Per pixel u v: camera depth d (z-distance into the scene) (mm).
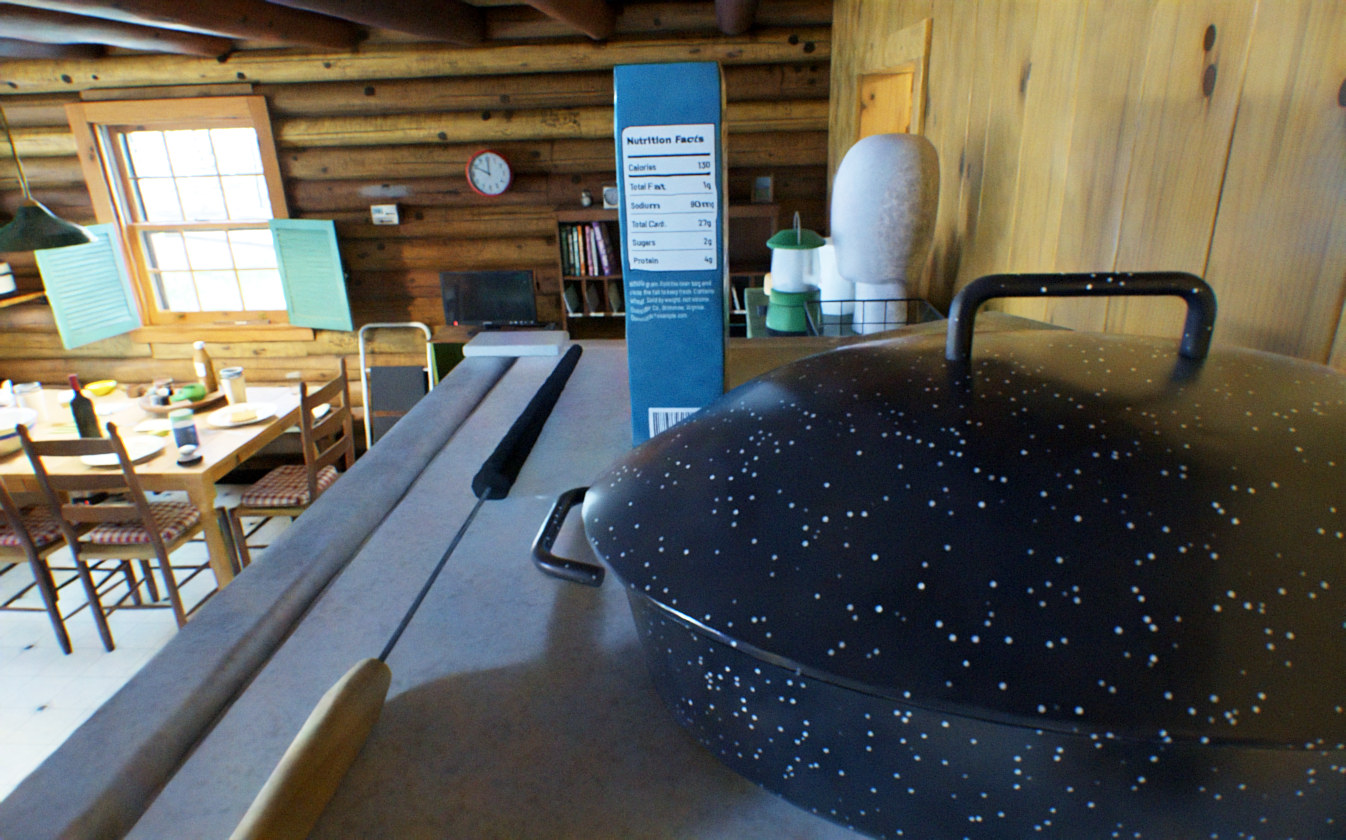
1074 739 234
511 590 456
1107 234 992
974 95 1516
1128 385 292
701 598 276
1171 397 284
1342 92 612
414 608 421
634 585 294
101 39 2989
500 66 3668
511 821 306
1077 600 236
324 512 560
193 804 319
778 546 273
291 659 404
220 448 3087
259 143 3826
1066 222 1112
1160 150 869
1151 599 233
